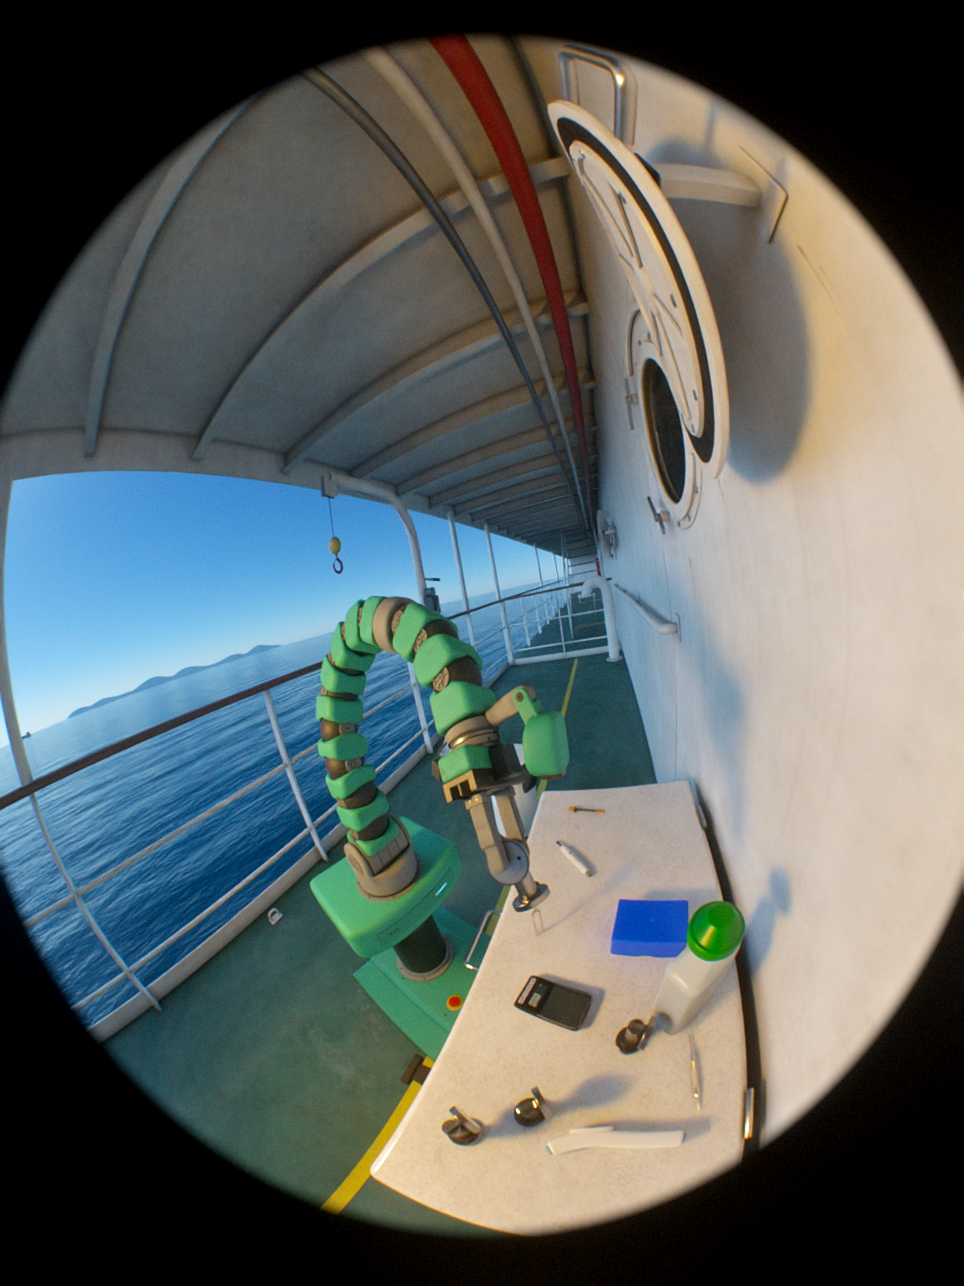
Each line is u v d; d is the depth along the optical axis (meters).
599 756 2.105
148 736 0.727
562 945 0.428
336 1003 0.654
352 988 0.734
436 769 0.414
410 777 2.415
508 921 0.512
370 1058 0.459
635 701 2.797
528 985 0.352
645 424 0.779
